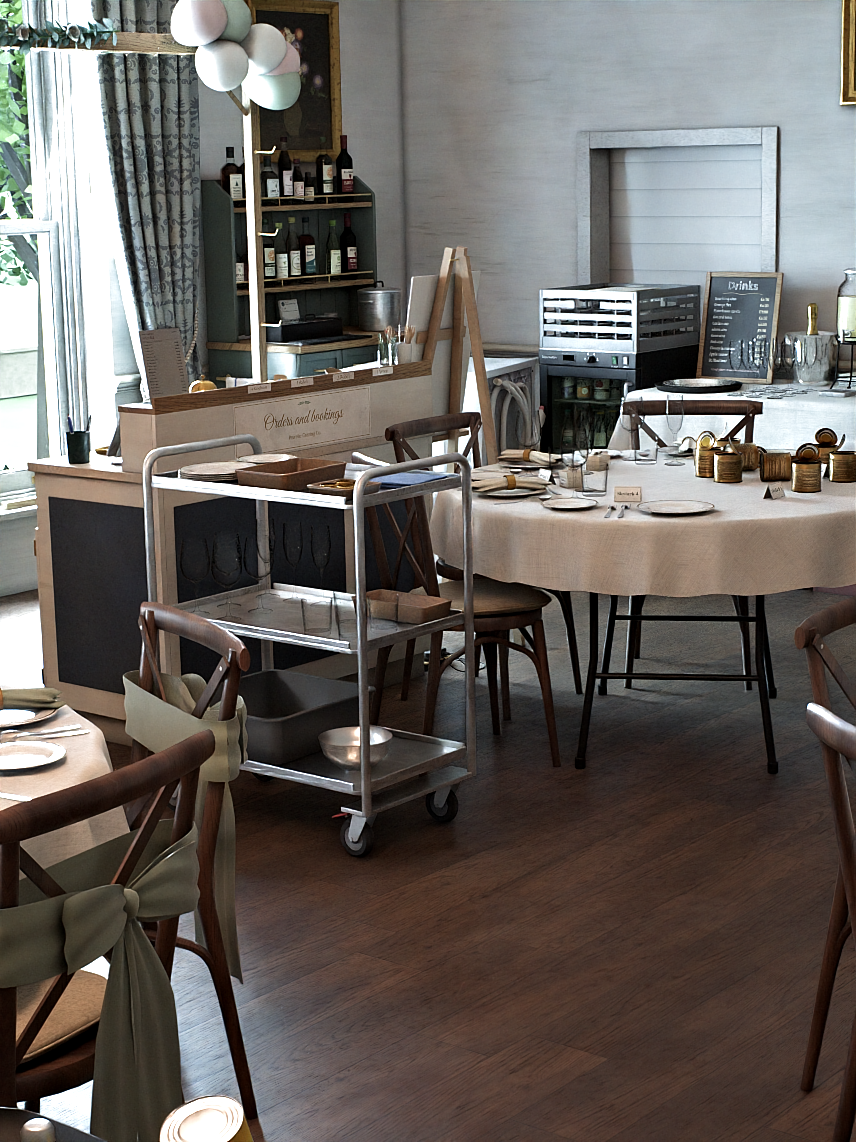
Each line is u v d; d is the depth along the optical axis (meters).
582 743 5.940
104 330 8.733
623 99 9.231
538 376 9.769
